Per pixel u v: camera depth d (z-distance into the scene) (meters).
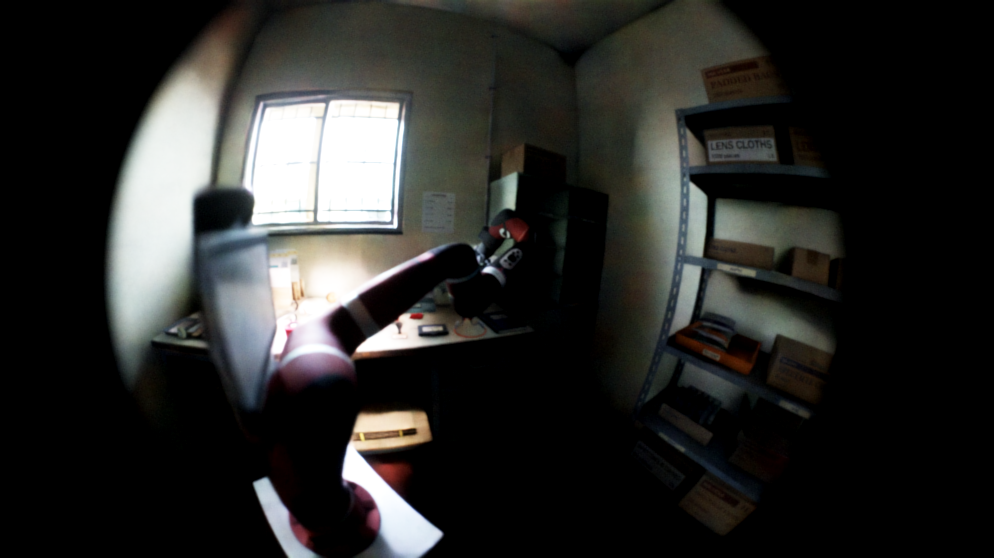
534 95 1.465
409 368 1.544
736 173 0.483
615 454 0.880
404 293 0.461
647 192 1.179
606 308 1.542
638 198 1.248
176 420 0.347
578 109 1.615
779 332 0.464
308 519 0.173
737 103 0.340
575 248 1.398
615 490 0.771
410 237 1.379
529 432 1.274
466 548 0.548
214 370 0.789
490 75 1.317
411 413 1.047
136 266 0.268
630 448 0.941
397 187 1.315
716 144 0.514
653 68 0.888
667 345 0.735
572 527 0.616
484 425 1.019
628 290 1.364
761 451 0.269
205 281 0.085
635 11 0.729
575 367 1.620
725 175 0.542
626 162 1.291
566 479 0.902
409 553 0.224
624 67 1.087
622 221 1.386
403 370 1.530
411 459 1.022
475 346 0.862
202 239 0.082
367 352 0.714
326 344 0.314
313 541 0.168
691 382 0.894
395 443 0.895
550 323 1.419
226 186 0.129
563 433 1.247
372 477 0.390
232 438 0.655
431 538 0.265
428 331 0.879
